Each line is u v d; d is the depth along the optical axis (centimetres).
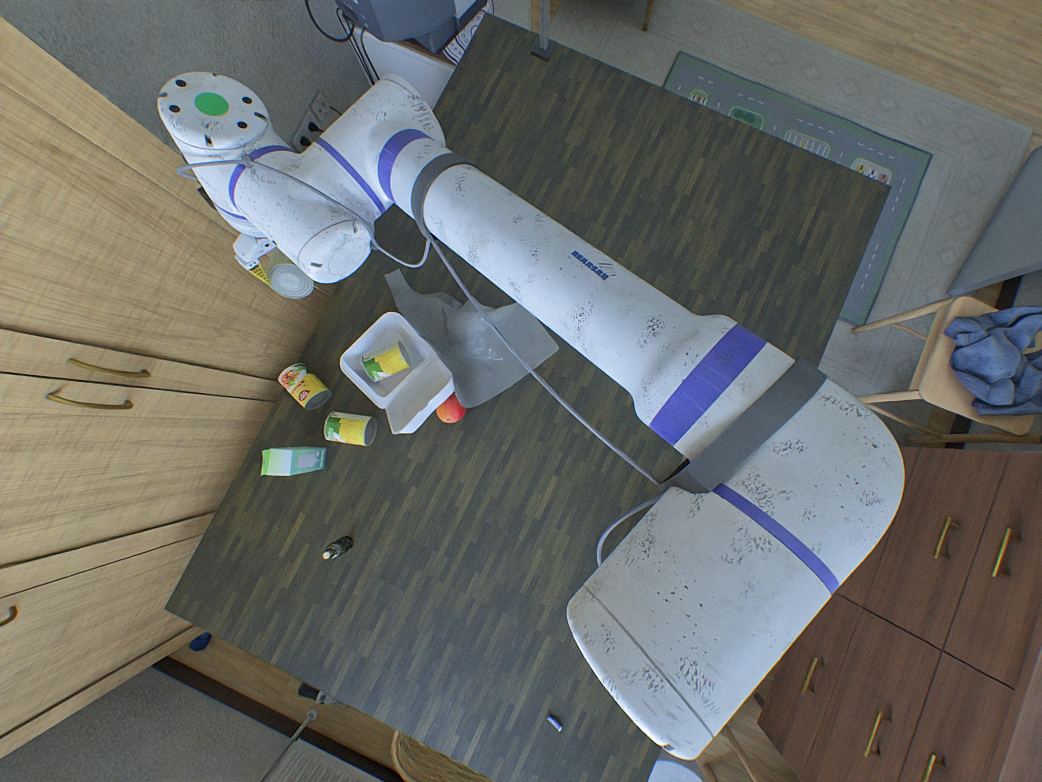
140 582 102.6
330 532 101.9
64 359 65.5
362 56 139.2
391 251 109.2
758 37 193.7
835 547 23.6
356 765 158.5
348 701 98.0
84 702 101.3
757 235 109.6
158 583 108.8
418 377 101.1
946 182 186.5
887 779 105.7
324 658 99.0
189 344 86.5
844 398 26.5
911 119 189.6
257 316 101.1
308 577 100.9
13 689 82.6
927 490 128.7
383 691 98.2
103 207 62.3
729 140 112.3
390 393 101.2
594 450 103.9
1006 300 177.9
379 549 101.5
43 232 57.0
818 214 110.1
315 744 159.3
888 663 117.5
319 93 158.2
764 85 190.4
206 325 88.4
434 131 46.9
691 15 195.0
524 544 101.6
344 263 49.0
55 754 121.9
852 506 23.8
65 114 53.6
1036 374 124.8
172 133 40.8
